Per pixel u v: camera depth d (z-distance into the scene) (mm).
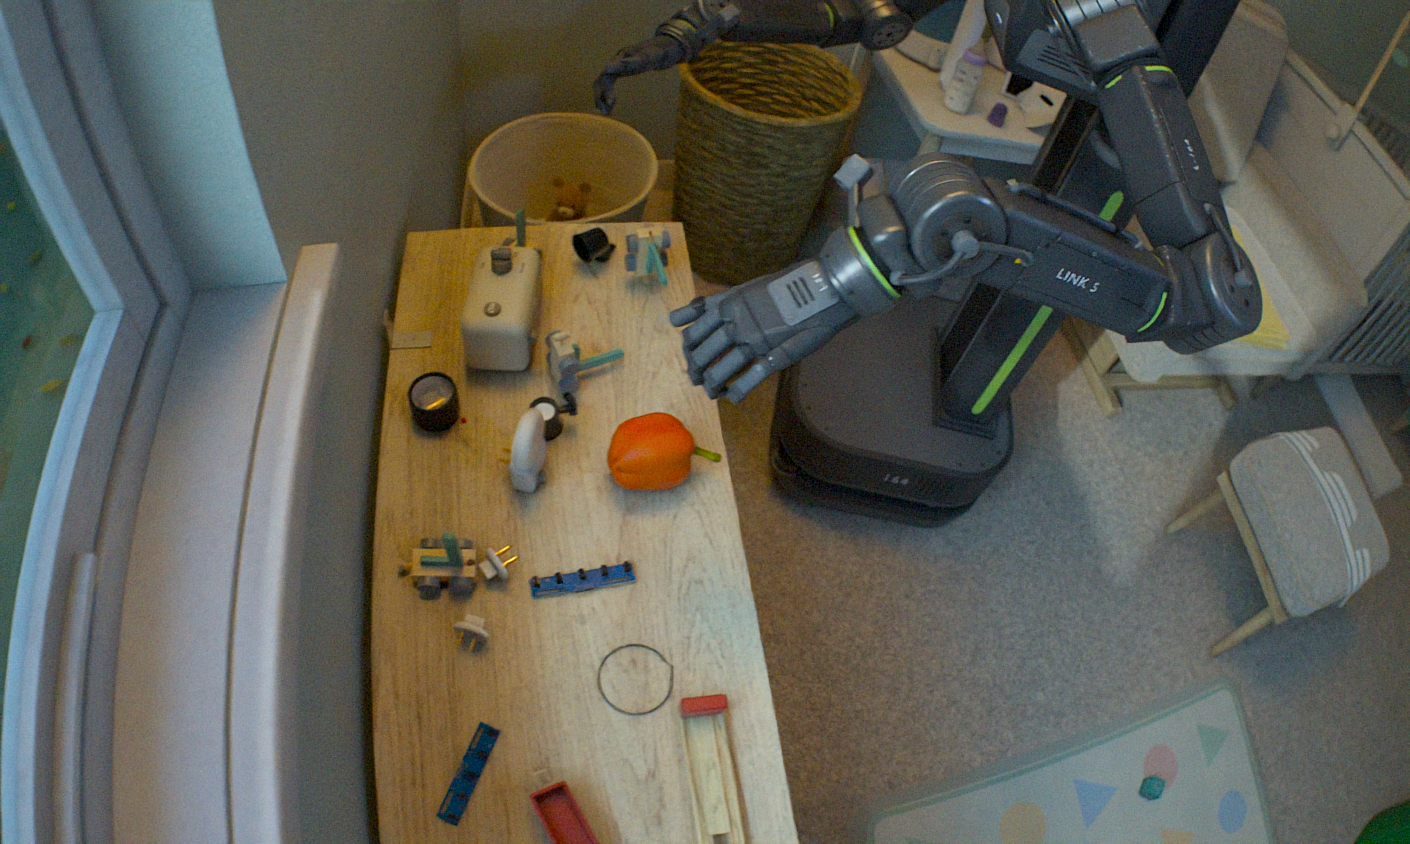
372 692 620
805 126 1375
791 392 1348
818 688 1307
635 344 880
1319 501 1216
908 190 469
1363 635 1503
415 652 649
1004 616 1431
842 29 1000
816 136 1432
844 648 1356
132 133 359
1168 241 566
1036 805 1205
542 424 717
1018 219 455
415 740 603
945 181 449
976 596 1448
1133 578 1518
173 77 338
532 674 657
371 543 751
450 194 1483
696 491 786
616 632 692
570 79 1652
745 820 608
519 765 608
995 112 1419
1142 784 1232
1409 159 1955
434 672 642
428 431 778
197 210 429
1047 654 1393
